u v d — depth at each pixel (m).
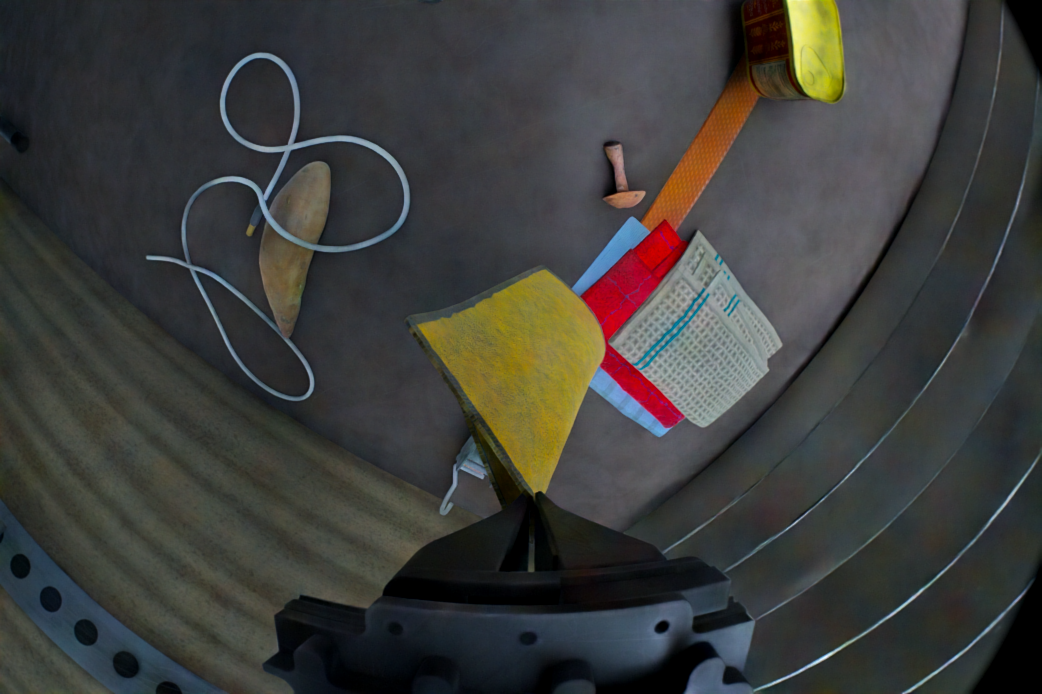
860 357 0.260
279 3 0.285
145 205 0.420
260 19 0.295
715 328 0.323
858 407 0.242
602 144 0.303
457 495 0.535
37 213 0.481
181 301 0.479
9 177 0.462
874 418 0.216
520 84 0.294
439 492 0.539
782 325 0.331
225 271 0.439
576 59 0.274
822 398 0.296
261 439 0.474
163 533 0.309
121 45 0.316
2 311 0.329
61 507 0.248
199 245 0.430
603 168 0.312
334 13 0.286
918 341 0.185
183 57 0.321
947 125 0.142
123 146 0.385
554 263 0.361
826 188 0.257
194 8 0.291
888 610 0.101
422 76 0.305
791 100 0.233
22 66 0.336
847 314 0.297
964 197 0.131
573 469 0.473
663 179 0.304
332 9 0.285
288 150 0.352
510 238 0.359
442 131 0.326
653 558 0.057
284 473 0.454
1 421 0.249
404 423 0.488
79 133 0.386
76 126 0.381
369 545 0.433
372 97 0.321
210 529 0.346
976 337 0.111
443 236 0.370
